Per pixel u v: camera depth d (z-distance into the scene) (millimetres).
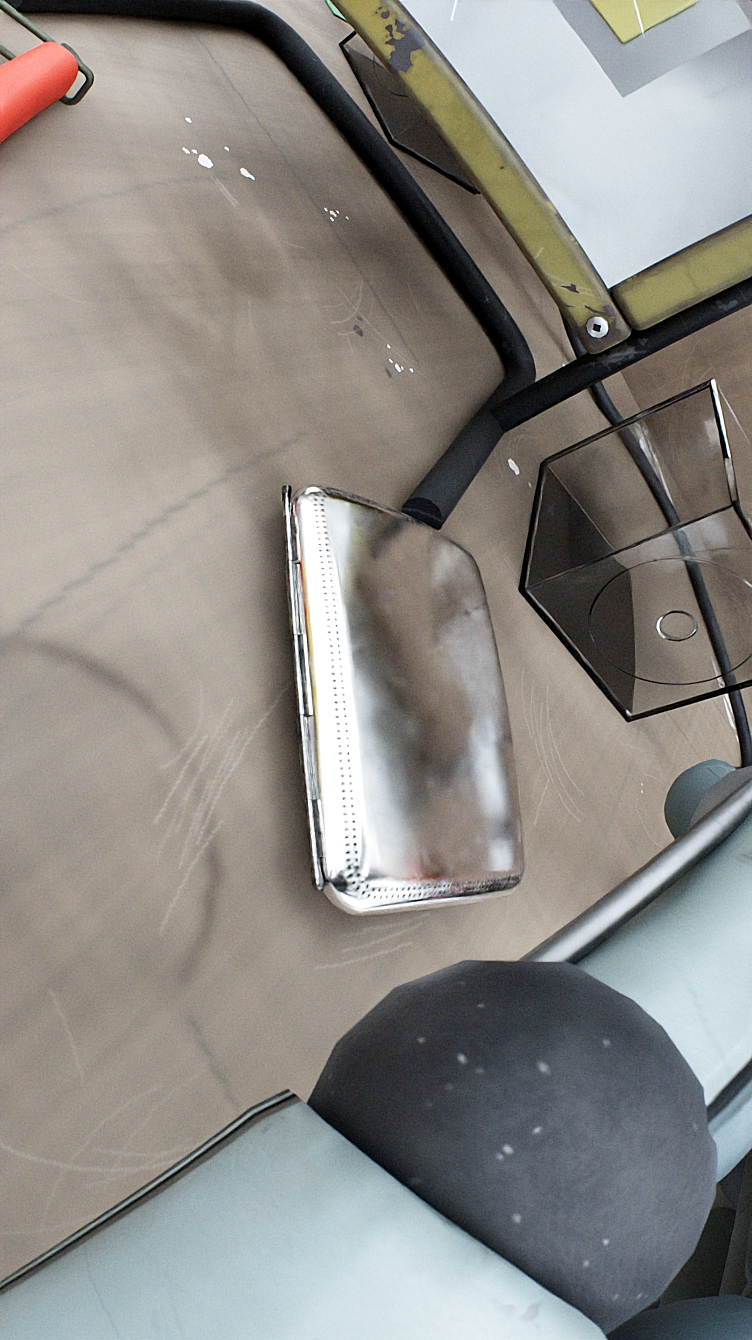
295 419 180
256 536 159
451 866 148
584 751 246
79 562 123
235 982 123
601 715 264
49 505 121
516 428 282
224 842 131
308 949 137
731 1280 51
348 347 208
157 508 140
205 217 175
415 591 164
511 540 249
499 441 266
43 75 122
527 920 194
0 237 124
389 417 214
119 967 108
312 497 155
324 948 140
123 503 134
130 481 136
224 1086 114
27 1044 92
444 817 150
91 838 111
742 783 55
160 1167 100
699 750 338
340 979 141
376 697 146
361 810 136
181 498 145
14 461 117
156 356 150
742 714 397
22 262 127
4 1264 76
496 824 164
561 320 380
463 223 318
